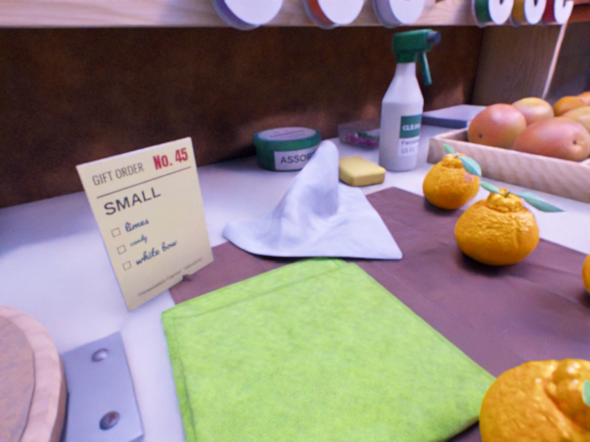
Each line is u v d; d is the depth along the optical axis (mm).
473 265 330
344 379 212
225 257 367
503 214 296
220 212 479
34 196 554
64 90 526
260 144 623
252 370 222
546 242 361
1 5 312
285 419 191
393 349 231
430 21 617
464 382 205
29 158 532
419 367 217
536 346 238
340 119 851
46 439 170
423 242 373
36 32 485
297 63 730
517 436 141
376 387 206
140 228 282
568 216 413
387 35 839
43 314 298
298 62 731
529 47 955
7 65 481
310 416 191
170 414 207
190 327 259
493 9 629
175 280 324
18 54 483
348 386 207
